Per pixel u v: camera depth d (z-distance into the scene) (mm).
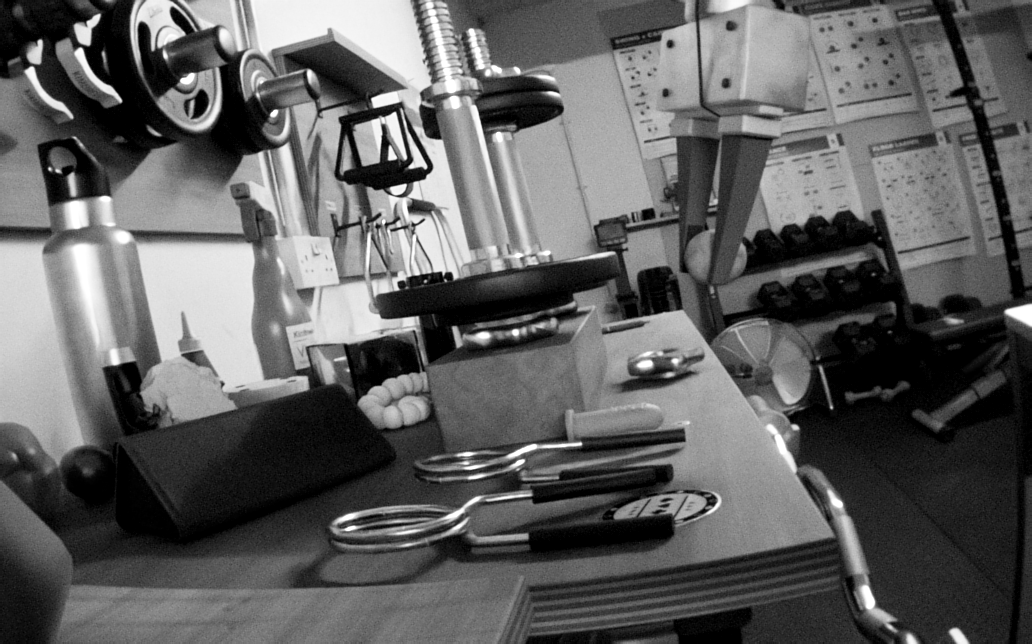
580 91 4267
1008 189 3624
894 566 1575
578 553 282
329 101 1586
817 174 3922
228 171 1100
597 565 265
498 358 504
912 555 1598
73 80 650
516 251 746
